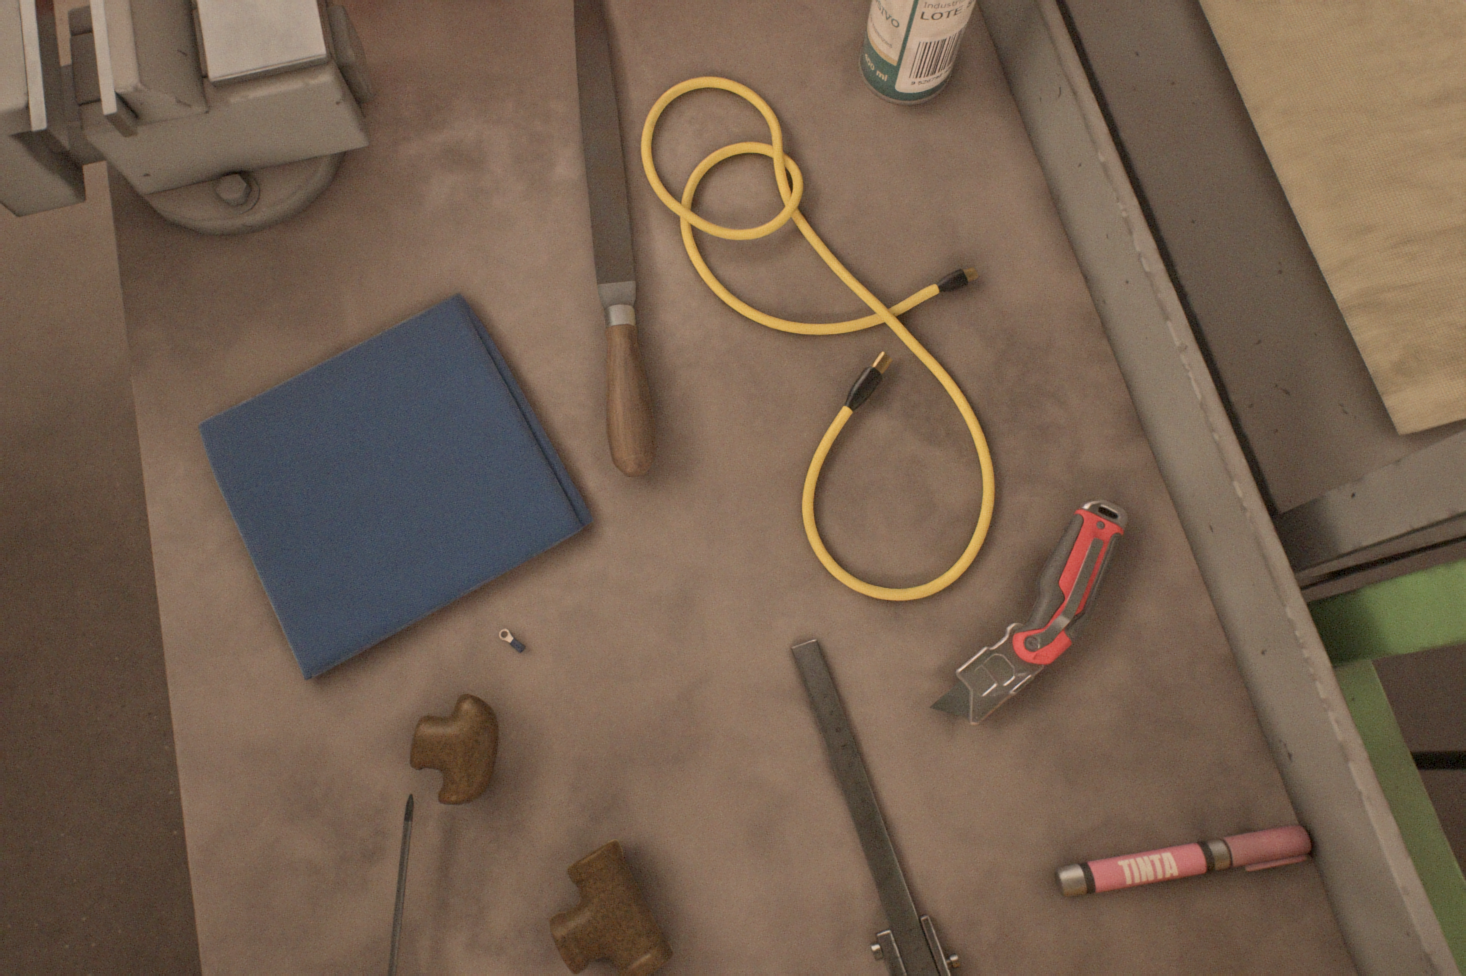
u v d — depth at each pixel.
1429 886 0.670
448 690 0.667
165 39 0.660
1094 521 0.675
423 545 0.682
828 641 0.673
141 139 0.681
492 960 0.625
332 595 0.673
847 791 0.644
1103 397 0.717
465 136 0.774
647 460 0.682
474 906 0.633
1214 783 0.650
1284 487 0.720
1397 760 0.691
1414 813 0.682
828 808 0.646
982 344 0.728
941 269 0.744
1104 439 0.709
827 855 0.639
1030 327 0.731
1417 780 0.688
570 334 0.732
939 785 0.650
